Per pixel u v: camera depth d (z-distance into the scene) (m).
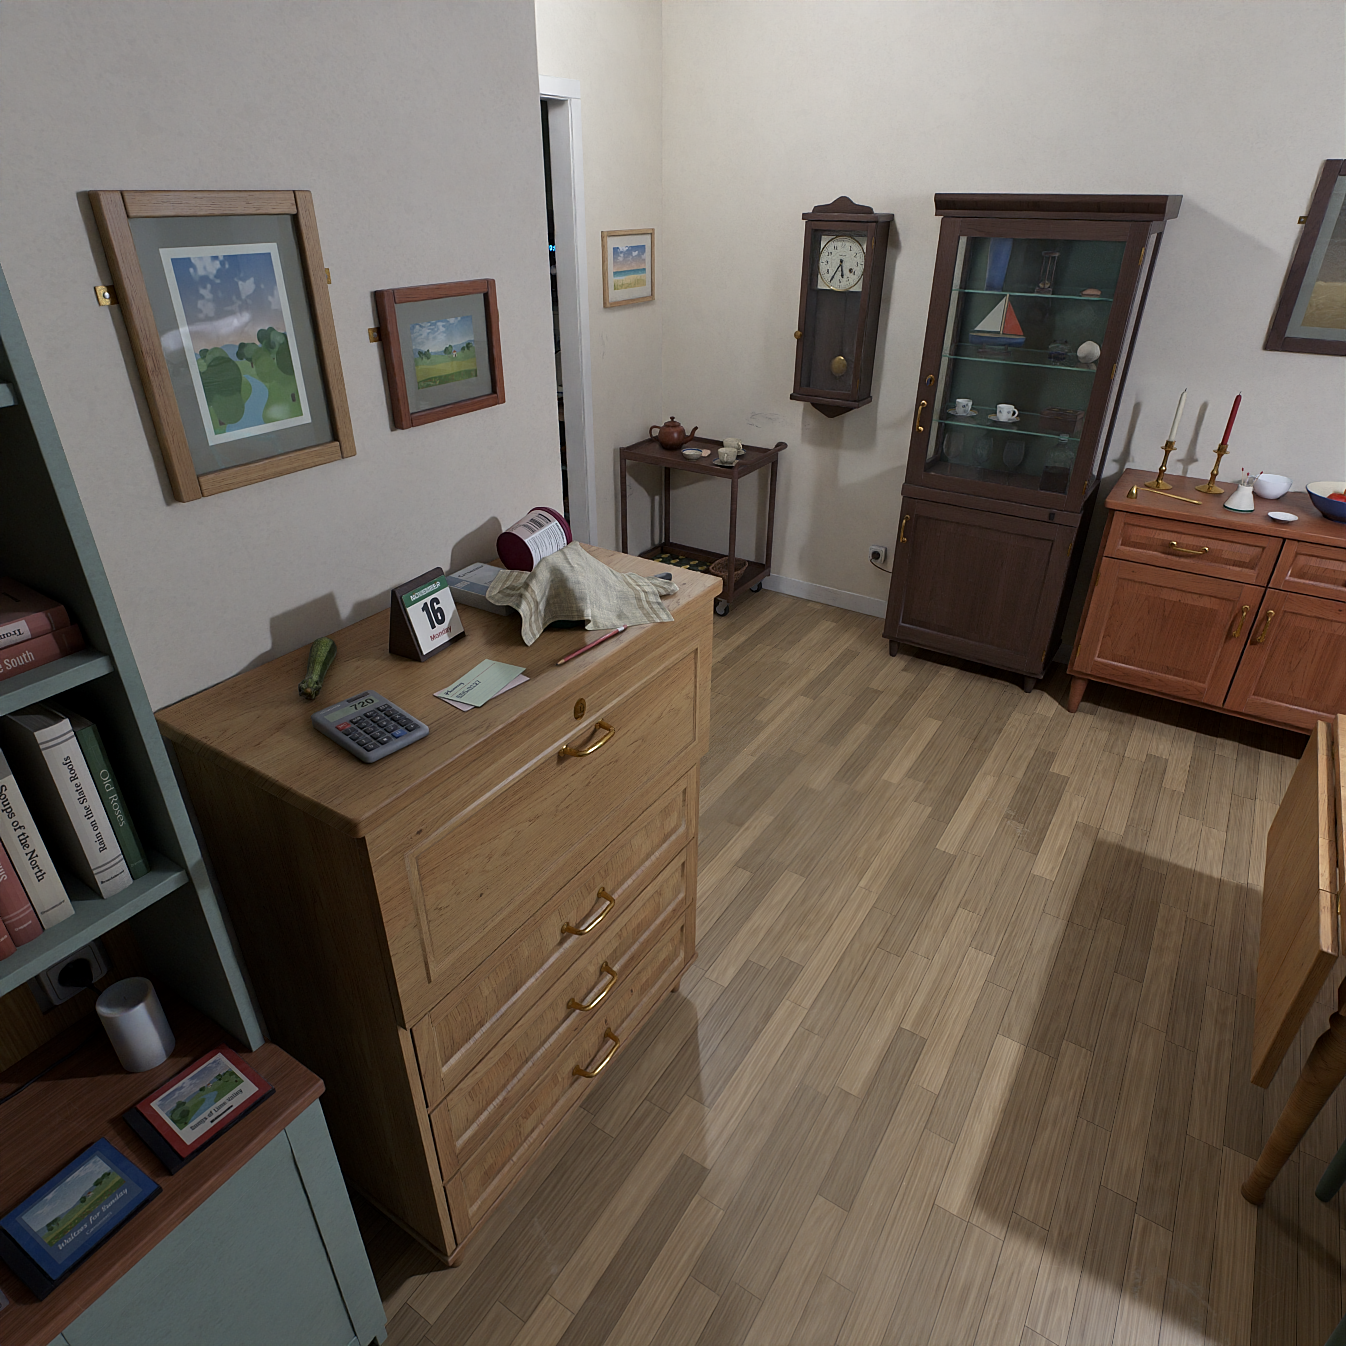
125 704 0.956
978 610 3.499
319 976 1.353
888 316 3.611
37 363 1.033
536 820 1.393
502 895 1.369
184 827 1.045
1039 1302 1.623
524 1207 1.769
